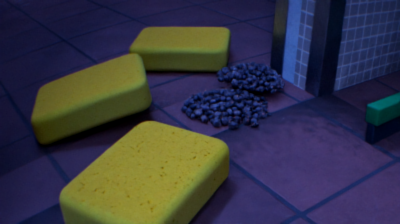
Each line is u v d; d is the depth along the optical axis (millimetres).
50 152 632
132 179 510
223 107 709
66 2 1267
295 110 756
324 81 785
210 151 557
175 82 811
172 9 1161
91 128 653
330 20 705
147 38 844
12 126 686
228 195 584
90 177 509
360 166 652
